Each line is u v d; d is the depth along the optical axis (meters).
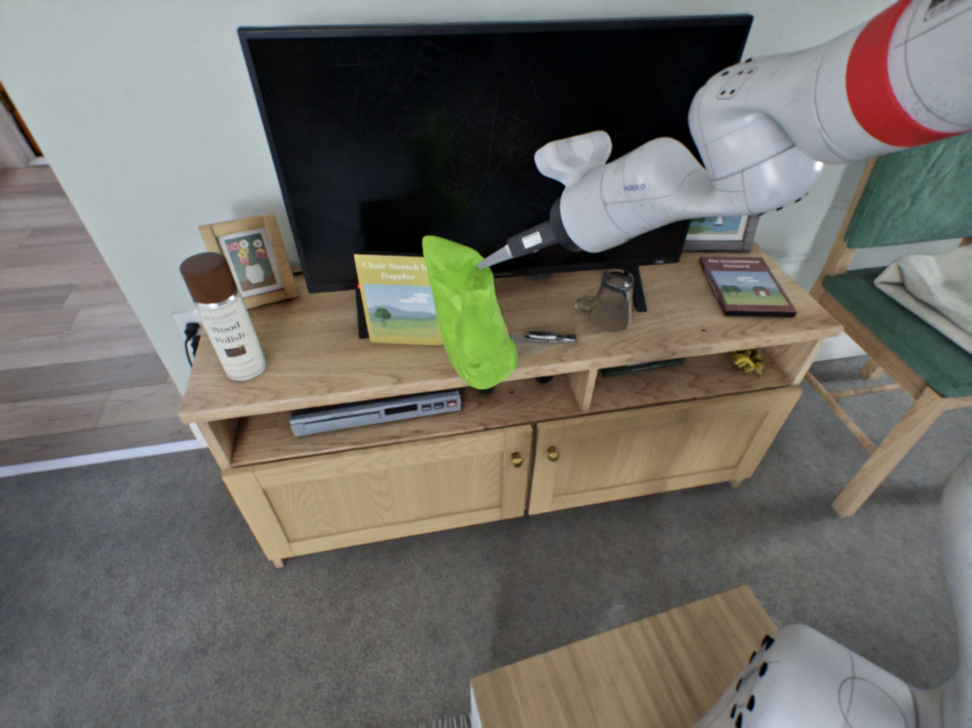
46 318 1.888
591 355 0.964
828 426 1.576
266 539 1.125
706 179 0.437
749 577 1.246
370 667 1.100
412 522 1.193
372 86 0.775
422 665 1.104
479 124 0.836
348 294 1.087
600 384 1.134
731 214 0.399
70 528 1.316
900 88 0.251
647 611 1.187
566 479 1.208
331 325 1.016
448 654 1.119
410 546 1.289
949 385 1.049
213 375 0.916
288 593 1.206
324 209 0.890
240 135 0.983
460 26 0.743
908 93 0.249
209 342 0.977
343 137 0.817
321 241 0.929
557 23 0.760
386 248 0.958
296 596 1.202
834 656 0.313
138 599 1.195
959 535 0.223
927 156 1.134
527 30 0.759
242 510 1.041
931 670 1.114
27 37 0.835
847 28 1.067
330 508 1.107
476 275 0.687
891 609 1.200
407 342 0.975
